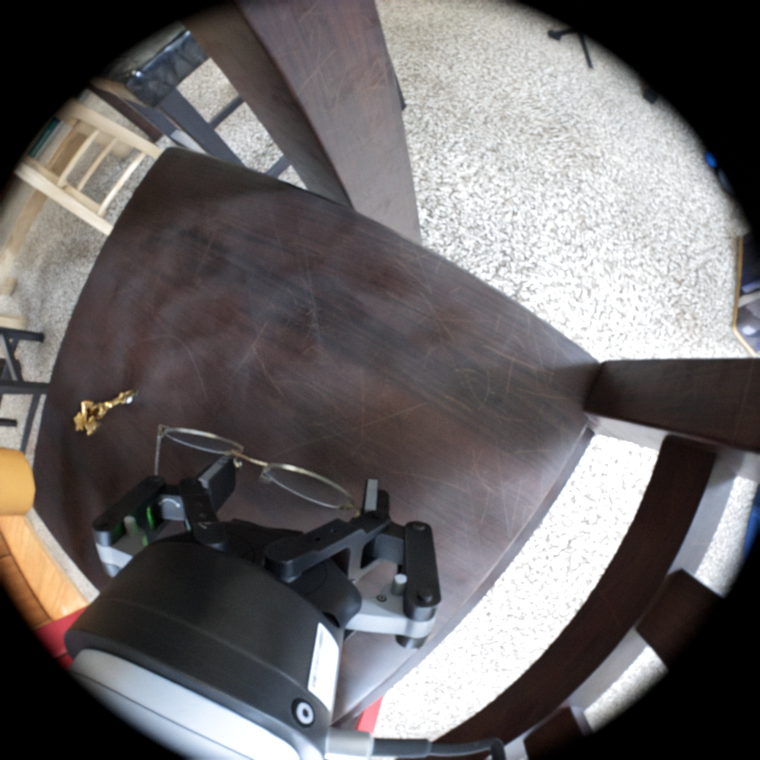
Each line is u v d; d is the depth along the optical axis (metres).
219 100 0.982
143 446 0.257
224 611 0.069
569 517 0.763
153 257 0.261
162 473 0.254
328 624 0.091
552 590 0.759
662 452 0.127
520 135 0.800
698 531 0.090
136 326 0.262
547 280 0.789
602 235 0.761
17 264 1.208
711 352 0.690
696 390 0.106
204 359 0.250
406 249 0.224
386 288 0.226
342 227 0.232
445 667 0.796
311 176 0.265
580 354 0.204
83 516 0.273
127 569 0.077
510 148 0.806
